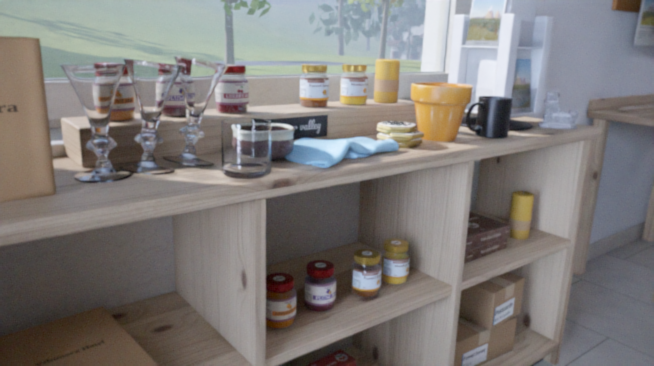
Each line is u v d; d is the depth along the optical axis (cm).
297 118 115.3
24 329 99.7
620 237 274.6
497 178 179.8
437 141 124.5
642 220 290.1
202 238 106.1
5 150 70.5
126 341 96.6
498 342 158.9
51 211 68.5
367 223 151.0
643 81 252.5
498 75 137.9
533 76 146.5
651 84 258.6
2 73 68.4
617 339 188.9
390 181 141.2
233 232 94.6
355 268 120.8
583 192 157.6
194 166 94.1
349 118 124.5
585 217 233.9
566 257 164.0
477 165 184.0
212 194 80.1
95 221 70.3
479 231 145.9
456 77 148.5
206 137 103.2
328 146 102.8
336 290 124.8
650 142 273.4
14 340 96.1
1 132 69.7
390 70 133.7
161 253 118.5
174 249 119.5
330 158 97.3
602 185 250.8
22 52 69.2
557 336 170.1
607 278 238.2
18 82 69.7
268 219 134.4
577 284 231.2
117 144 93.1
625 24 229.3
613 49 227.9
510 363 158.0
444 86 130.8
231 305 99.4
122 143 93.6
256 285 90.9
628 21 230.4
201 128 102.1
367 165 99.1
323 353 157.6
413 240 137.3
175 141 99.5
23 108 70.7
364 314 114.3
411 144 115.9
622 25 227.9
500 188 179.4
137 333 104.7
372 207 148.4
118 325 101.8
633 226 283.8
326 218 146.5
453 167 123.7
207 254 105.1
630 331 194.5
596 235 258.9
